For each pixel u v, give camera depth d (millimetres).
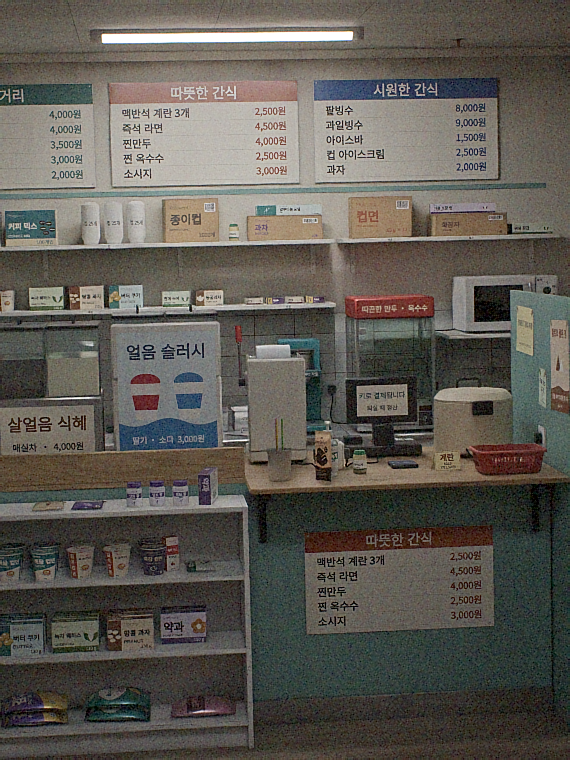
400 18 6536
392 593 5646
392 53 7582
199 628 5433
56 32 6720
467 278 7336
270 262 7623
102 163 7505
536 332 5825
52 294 7350
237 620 5591
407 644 5674
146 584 5548
